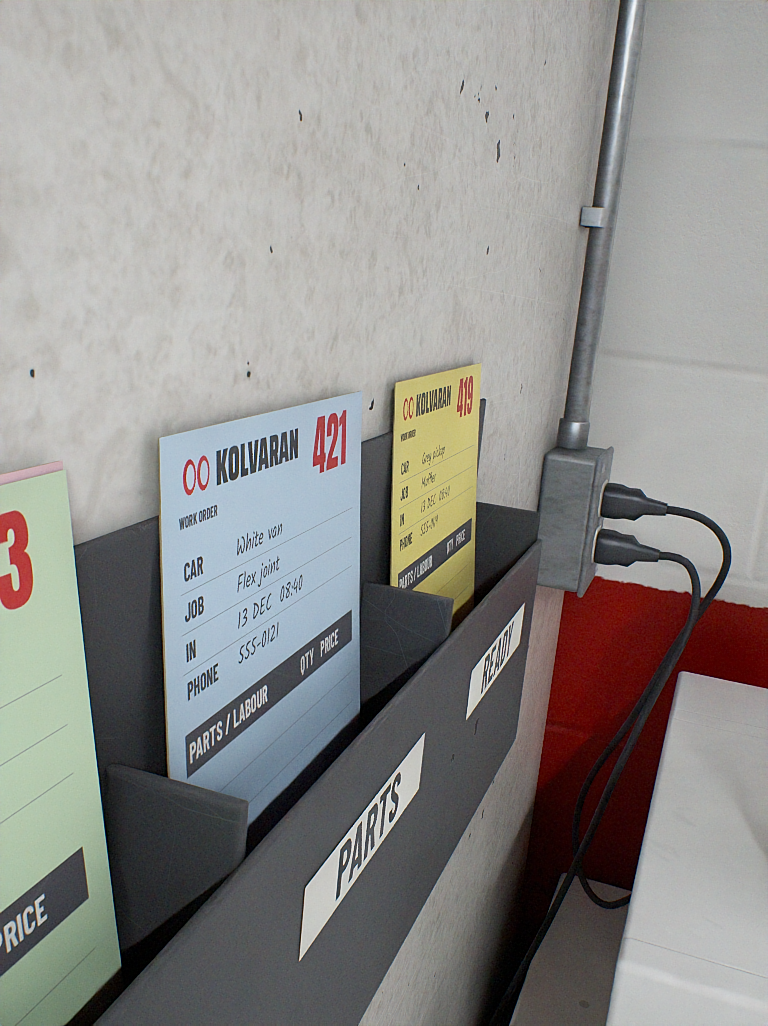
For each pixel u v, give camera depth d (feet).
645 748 3.471
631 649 3.419
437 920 2.324
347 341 1.212
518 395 2.196
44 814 0.699
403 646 1.360
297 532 1.105
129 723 0.851
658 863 2.067
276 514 1.050
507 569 1.904
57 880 0.713
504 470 2.190
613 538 2.665
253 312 0.973
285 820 0.863
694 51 2.995
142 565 0.829
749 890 2.003
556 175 2.186
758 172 3.001
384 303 1.311
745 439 3.162
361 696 1.398
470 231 1.631
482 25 1.507
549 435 2.650
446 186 1.474
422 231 1.406
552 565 2.662
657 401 3.230
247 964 0.824
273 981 0.890
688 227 3.097
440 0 1.319
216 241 0.886
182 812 0.806
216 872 0.807
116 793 0.826
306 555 1.134
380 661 1.377
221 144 0.866
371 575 1.396
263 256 0.973
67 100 0.673
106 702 0.812
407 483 1.454
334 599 1.225
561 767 3.590
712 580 3.282
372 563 1.391
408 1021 2.207
